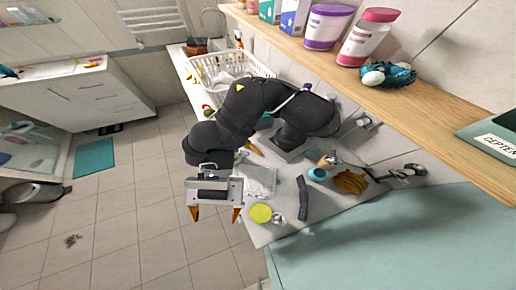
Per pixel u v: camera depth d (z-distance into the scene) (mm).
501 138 221
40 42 1173
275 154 672
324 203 551
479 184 230
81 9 1093
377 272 190
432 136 264
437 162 421
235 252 1137
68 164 1588
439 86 350
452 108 308
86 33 1214
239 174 615
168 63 1642
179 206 1334
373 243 258
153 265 1093
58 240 1186
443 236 210
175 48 1342
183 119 1980
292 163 650
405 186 537
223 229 1227
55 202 1358
